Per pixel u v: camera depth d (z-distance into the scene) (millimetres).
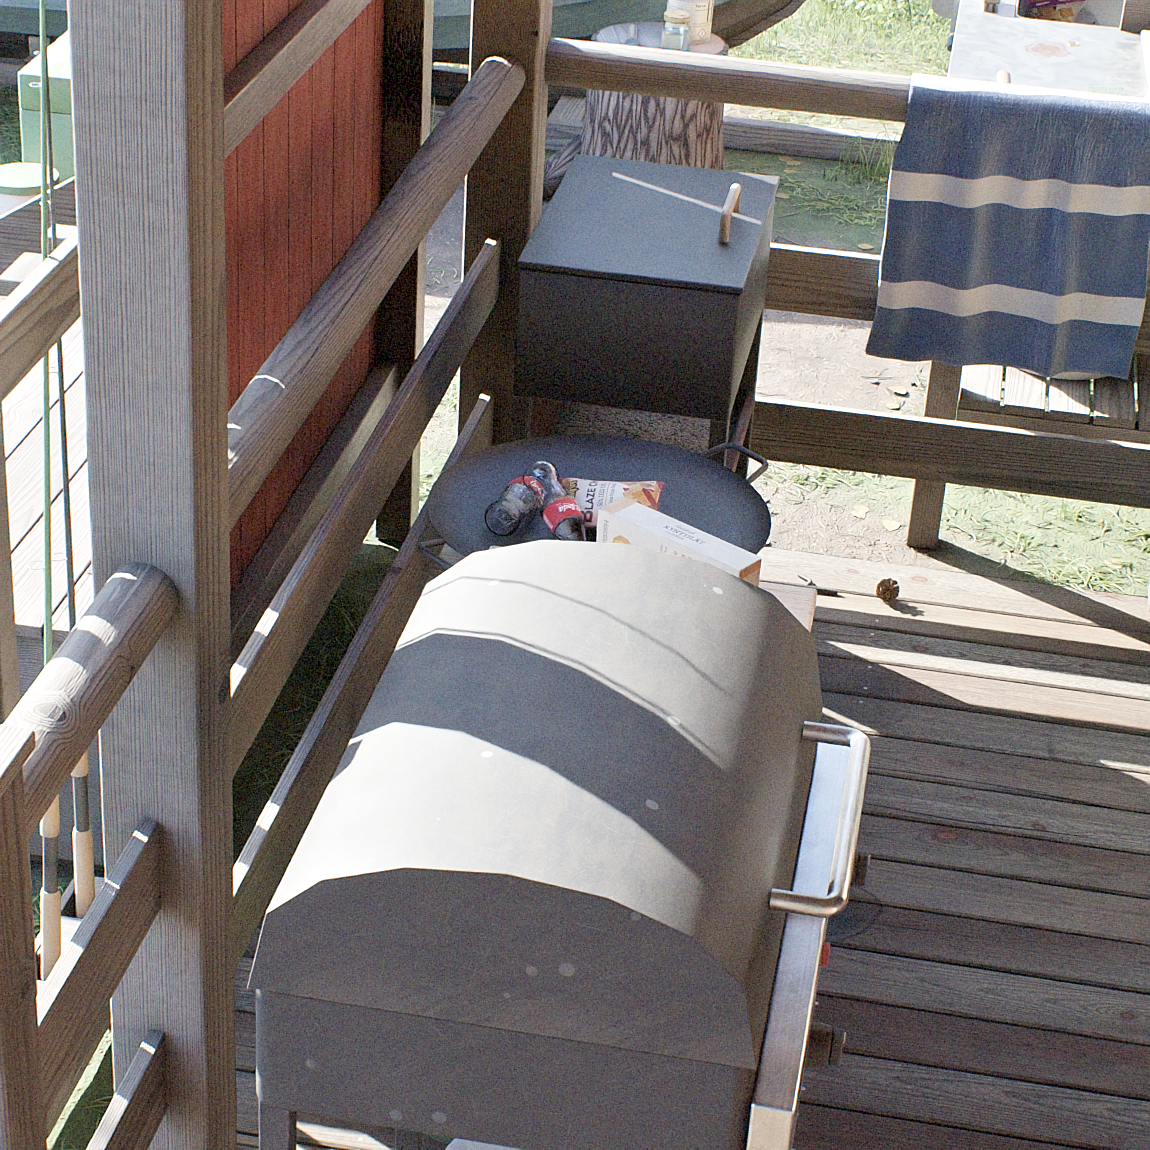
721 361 3923
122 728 2833
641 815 2329
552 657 2552
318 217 4091
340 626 4365
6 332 2726
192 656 2769
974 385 4821
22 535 3821
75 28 2445
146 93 2464
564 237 4000
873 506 5071
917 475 4721
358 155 4302
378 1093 2369
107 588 2682
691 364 3935
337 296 3394
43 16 2738
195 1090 3071
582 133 6433
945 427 4665
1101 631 4674
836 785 2761
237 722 3166
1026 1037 3623
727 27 6741
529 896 2224
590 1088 2318
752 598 2737
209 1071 3063
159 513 2689
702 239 4023
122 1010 3031
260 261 3783
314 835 2375
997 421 4774
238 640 3797
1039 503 5127
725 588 2731
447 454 5187
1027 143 4350
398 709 2519
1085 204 4385
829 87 4376
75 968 2647
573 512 3512
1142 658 4594
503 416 4716
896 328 4559
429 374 4066
